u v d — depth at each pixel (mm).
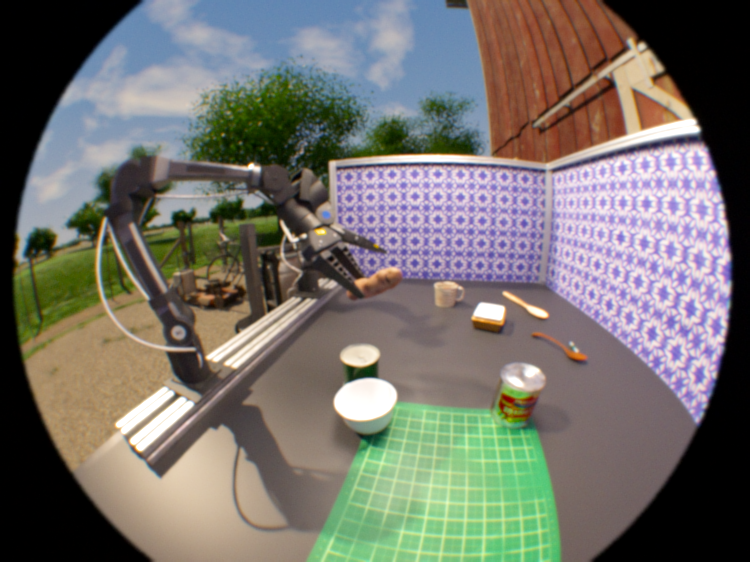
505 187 1077
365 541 174
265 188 414
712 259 141
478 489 230
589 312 705
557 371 450
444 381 480
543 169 991
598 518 106
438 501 223
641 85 391
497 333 666
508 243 1146
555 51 1063
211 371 421
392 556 152
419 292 1069
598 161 589
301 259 888
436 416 381
